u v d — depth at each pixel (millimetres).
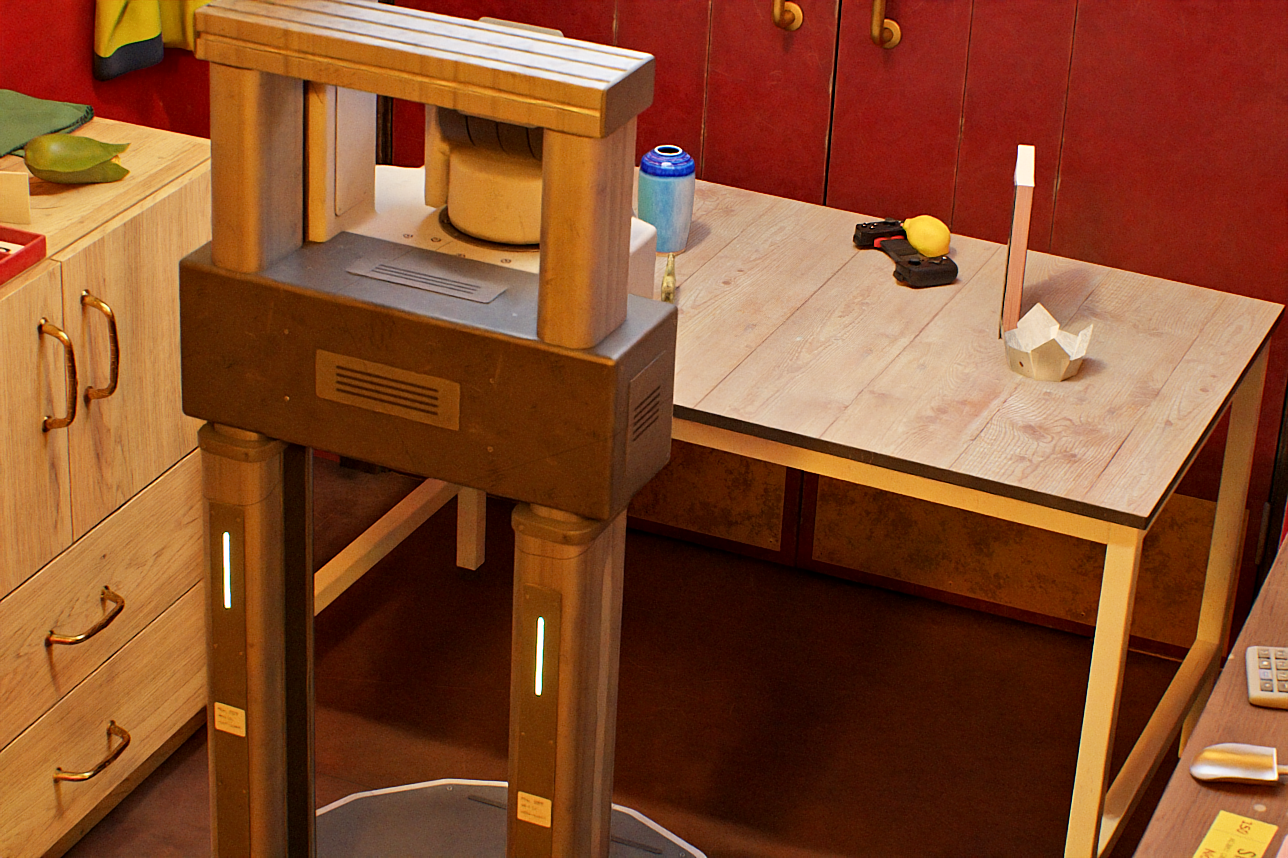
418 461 2801
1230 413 4226
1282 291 4121
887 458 3394
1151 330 3755
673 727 4183
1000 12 4119
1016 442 3440
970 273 3892
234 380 2853
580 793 2893
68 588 3590
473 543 4504
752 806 4010
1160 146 4106
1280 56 3987
